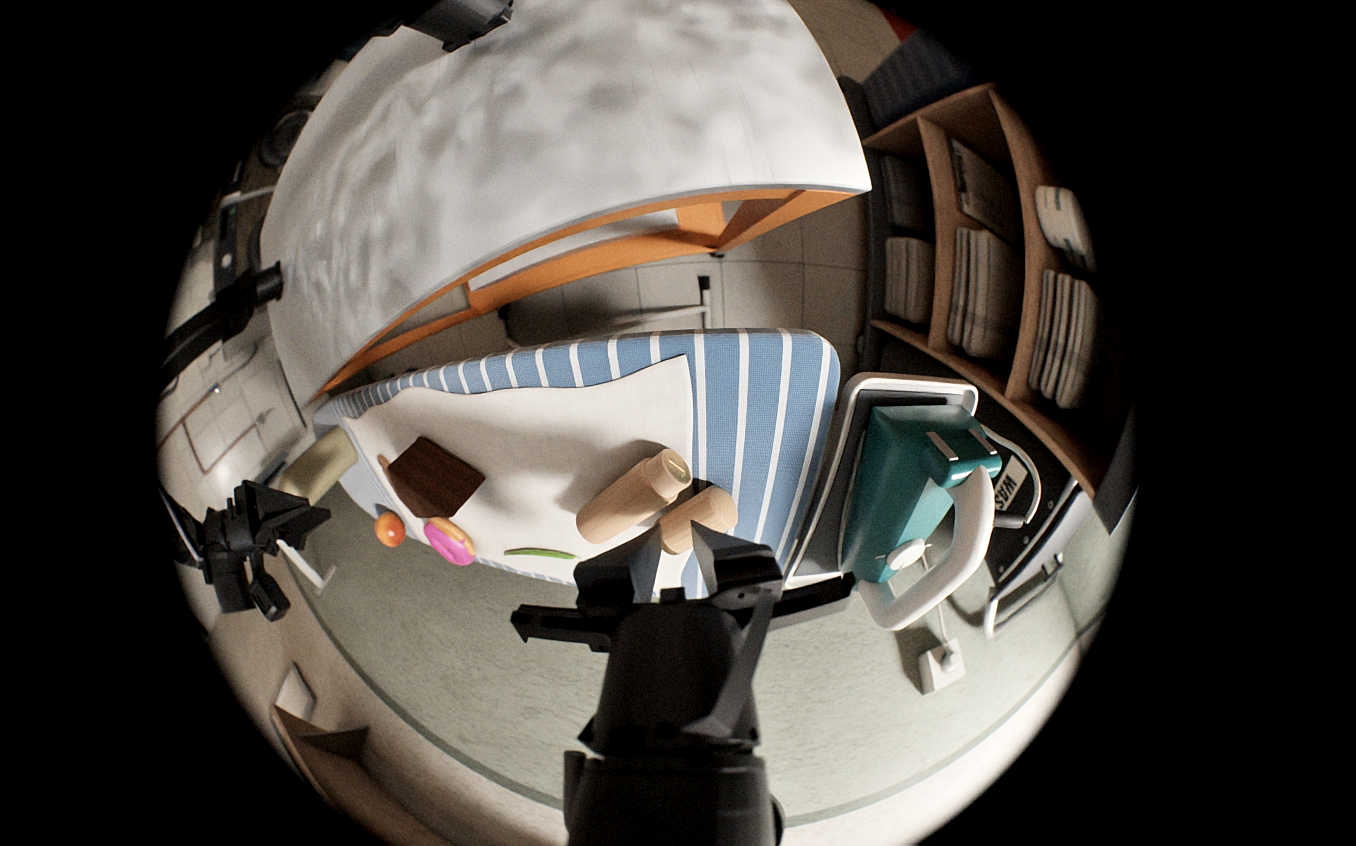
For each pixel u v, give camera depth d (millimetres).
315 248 120
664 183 103
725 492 230
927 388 173
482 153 95
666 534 237
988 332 282
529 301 1039
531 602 491
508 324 1105
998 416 254
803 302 879
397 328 1183
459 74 51
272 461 423
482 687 318
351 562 521
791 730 229
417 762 130
